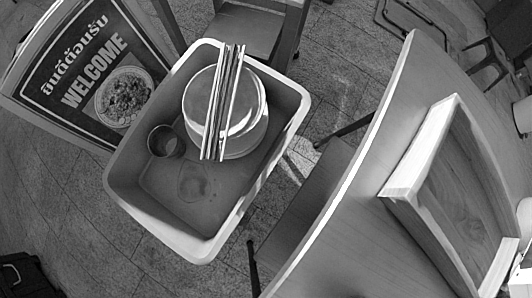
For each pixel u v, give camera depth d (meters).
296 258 0.197
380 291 0.185
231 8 0.756
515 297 0.087
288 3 0.376
